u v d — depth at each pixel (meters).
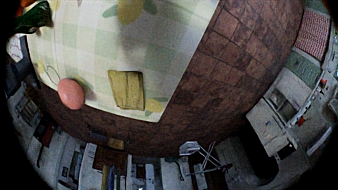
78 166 1.812
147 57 0.162
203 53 1.010
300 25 0.795
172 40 0.152
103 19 0.118
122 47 0.147
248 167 1.634
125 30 0.134
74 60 0.141
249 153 2.110
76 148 2.091
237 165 1.782
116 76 0.163
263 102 1.532
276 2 0.673
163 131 1.752
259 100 1.641
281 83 1.254
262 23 0.853
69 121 1.483
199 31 0.149
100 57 0.149
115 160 1.963
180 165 2.903
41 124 1.055
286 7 0.682
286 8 0.691
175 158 2.892
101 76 0.169
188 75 1.132
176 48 0.160
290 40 0.997
